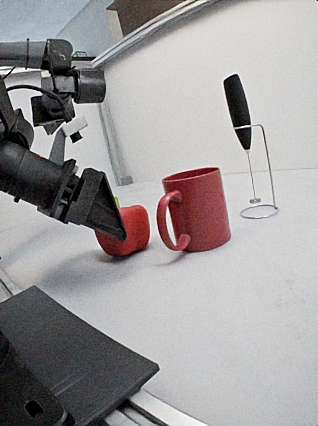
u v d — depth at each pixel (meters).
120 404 0.104
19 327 0.177
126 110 1.078
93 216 0.315
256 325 0.177
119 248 0.354
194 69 0.795
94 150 1.144
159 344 0.185
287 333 0.157
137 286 0.284
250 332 0.172
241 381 0.131
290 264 0.244
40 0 1.421
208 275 0.271
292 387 0.112
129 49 0.940
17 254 0.514
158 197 0.740
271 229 0.341
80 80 0.468
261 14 0.562
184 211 0.322
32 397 0.095
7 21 1.516
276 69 0.616
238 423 0.102
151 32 0.823
